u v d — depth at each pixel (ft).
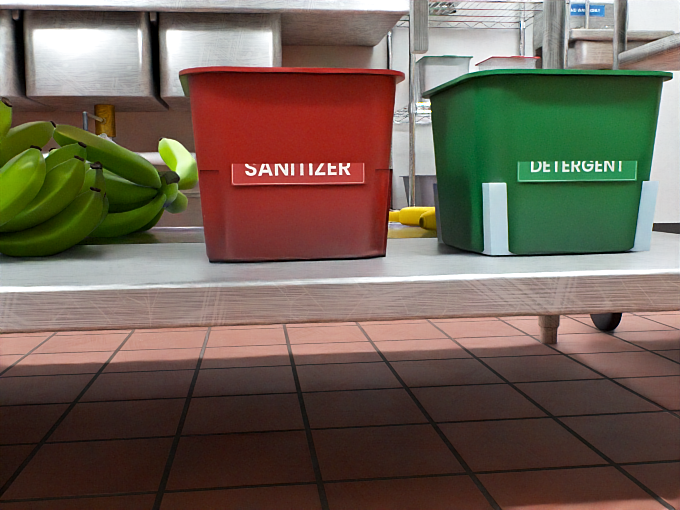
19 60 7.704
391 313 1.780
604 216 2.215
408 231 3.371
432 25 9.957
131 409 3.050
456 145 2.368
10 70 7.571
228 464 2.437
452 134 2.396
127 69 7.675
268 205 2.077
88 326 1.697
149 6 7.390
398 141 10.137
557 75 2.113
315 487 2.244
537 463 2.415
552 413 2.933
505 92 2.101
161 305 1.712
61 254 2.446
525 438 2.651
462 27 10.007
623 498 2.142
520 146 2.130
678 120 10.596
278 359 3.892
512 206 2.161
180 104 8.515
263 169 2.056
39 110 9.000
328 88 2.050
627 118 2.173
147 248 2.642
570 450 2.528
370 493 2.196
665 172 10.651
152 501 2.158
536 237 2.188
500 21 10.063
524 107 2.112
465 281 1.794
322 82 2.044
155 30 8.110
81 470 2.400
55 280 1.767
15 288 1.673
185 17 7.693
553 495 2.168
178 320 1.720
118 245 2.791
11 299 1.670
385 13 7.698
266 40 7.816
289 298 1.746
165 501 2.157
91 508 2.116
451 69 10.126
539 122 2.128
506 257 2.183
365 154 2.100
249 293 1.734
